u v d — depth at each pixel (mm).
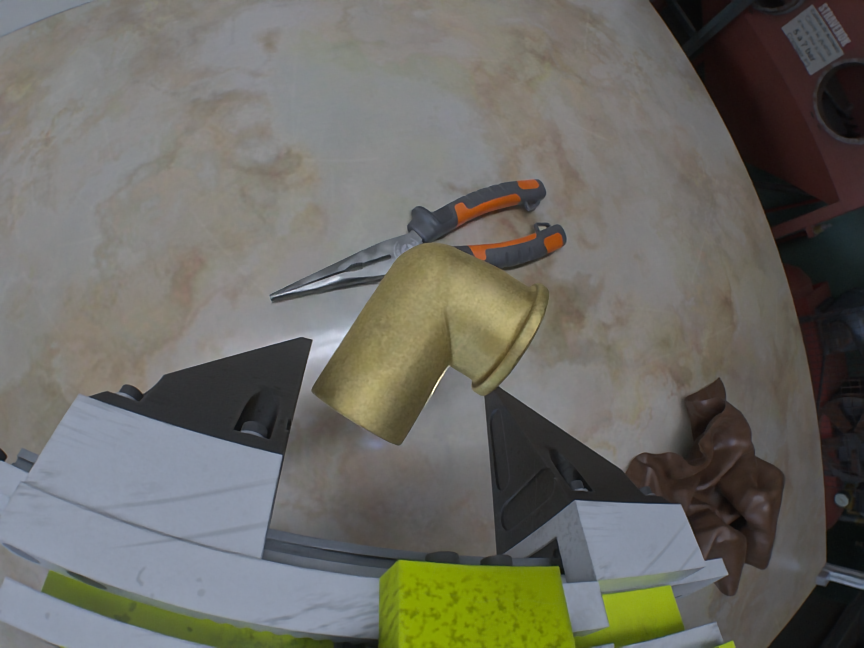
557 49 383
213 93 280
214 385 83
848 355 1059
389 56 326
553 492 93
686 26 750
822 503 412
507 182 309
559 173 349
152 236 255
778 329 415
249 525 56
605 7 430
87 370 229
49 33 244
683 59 459
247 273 269
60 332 226
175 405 71
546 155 349
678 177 398
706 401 308
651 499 96
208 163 272
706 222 399
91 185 245
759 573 357
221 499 57
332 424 269
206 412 73
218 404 77
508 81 354
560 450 111
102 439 55
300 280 267
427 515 275
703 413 319
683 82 444
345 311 283
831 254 1056
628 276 352
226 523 55
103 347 235
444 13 352
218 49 287
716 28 669
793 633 683
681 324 362
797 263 1210
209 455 62
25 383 213
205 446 63
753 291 408
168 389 74
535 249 302
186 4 285
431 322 118
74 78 248
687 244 383
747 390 380
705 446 292
